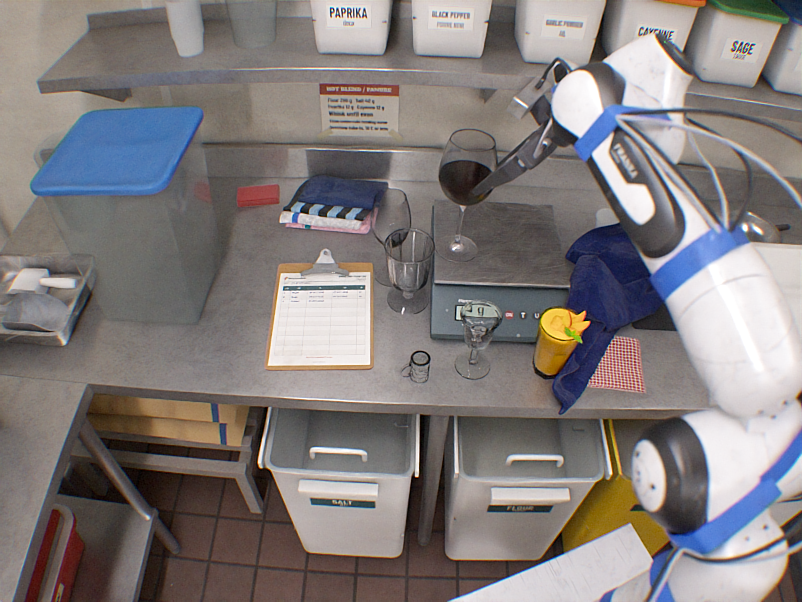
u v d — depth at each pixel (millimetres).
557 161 1626
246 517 1923
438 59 1229
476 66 1211
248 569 1800
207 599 1723
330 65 1201
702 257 526
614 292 1320
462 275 1286
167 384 1206
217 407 1610
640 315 1328
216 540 1861
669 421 537
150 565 1783
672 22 1128
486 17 1161
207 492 1977
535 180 1676
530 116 1584
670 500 499
